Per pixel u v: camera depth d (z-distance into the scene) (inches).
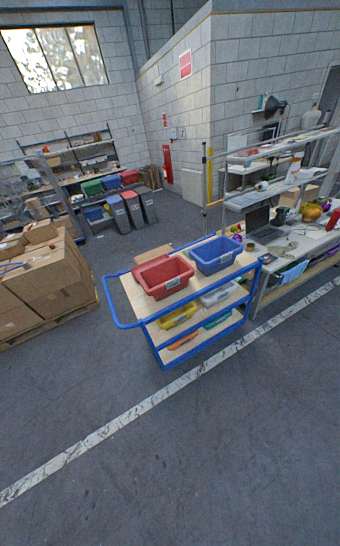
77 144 179.04
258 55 109.89
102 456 46.60
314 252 58.31
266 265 50.53
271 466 40.73
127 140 207.89
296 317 67.18
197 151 142.64
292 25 109.15
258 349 60.62
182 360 56.29
